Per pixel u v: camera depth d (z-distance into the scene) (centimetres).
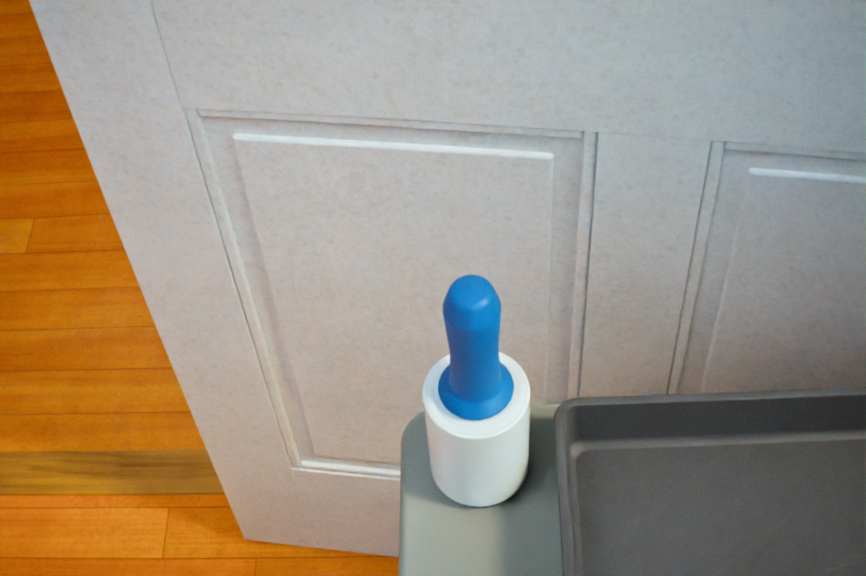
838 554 83.7
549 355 123.8
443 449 82.1
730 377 121.7
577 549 85.2
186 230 114.3
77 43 96.3
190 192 109.7
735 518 86.0
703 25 86.1
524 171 101.7
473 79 93.8
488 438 79.4
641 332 117.2
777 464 88.4
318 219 110.7
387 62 93.6
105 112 102.5
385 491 151.7
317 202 108.8
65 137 222.5
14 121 226.1
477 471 82.8
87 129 104.6
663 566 84.2
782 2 83.3
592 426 89.0
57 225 209.3
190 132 103.7
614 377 124.1
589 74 91.6
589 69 91.2
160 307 125.5
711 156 96.9
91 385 188.5
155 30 94.0
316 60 94.4
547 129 97.3
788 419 88.3
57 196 213.5
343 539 165.2
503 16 88.3
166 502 175.4
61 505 175.9
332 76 95.6
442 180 104.1
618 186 101.2
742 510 86.4
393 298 118.9
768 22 84.9
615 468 89.1
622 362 121.7
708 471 88.4
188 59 96.2
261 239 114.3
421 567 85.7
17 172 217.8
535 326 119.3
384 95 96.5
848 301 109.2
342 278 117.5
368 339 125.3
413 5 88.6
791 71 88.3
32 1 93.1
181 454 179.8
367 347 126.5
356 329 124.1
